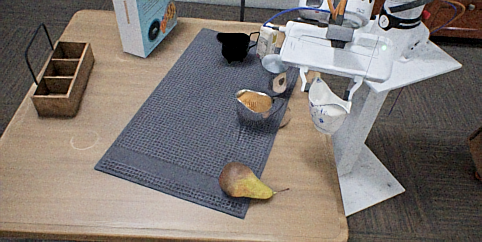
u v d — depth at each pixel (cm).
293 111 98.5
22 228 72.7
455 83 229.6
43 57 220.2
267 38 105.2
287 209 78.9
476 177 180.8
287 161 87.3
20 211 74.9
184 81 103.0
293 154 88.8
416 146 193.6
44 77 92.6
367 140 194.1
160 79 103.4
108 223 74.3
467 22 237.3
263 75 98.2
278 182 83.2
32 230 72.6
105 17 121.0
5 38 229.4
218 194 79.8
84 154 85.0
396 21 115.8
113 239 74.0
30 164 82.3
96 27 117.1
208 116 94.9
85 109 94.1
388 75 67.5
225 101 98.9
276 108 98.4
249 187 76.5
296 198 80.8
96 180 80.7
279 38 120.2
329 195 81.9
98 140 87.8
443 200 172.8
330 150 90.5
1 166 81.5
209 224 75.5
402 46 120.2
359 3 67.4
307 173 85.4
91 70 103.8
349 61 69.0
